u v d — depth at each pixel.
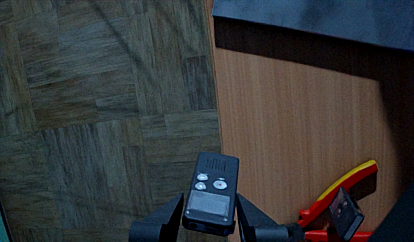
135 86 1.268
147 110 1.289
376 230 0.062
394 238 0.055
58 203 1.597
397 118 0.390
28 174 1.592
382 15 0.342
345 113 0.411
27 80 1.406
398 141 0.400
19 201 1.674
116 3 1.167
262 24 0.393
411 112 0.382
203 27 1.107
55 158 1.508
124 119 1.334
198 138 1.266
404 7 0.333
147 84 1.250
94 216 1.557
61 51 1.307
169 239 0.257
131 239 0.218
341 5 0.352
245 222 0.233
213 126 1.230
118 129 1.358
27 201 1.656
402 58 0.365
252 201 0.500
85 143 1.431
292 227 0.482
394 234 0.056
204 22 1.099
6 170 1.628
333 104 0.412
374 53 0.373
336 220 0.403
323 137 0.432
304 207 0.476
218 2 0.396
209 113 1.216
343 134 0.421
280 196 0.483
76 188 1.532
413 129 0.388
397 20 0.339
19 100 1.456
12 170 1.615
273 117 0.445
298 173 0.461
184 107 1.238
